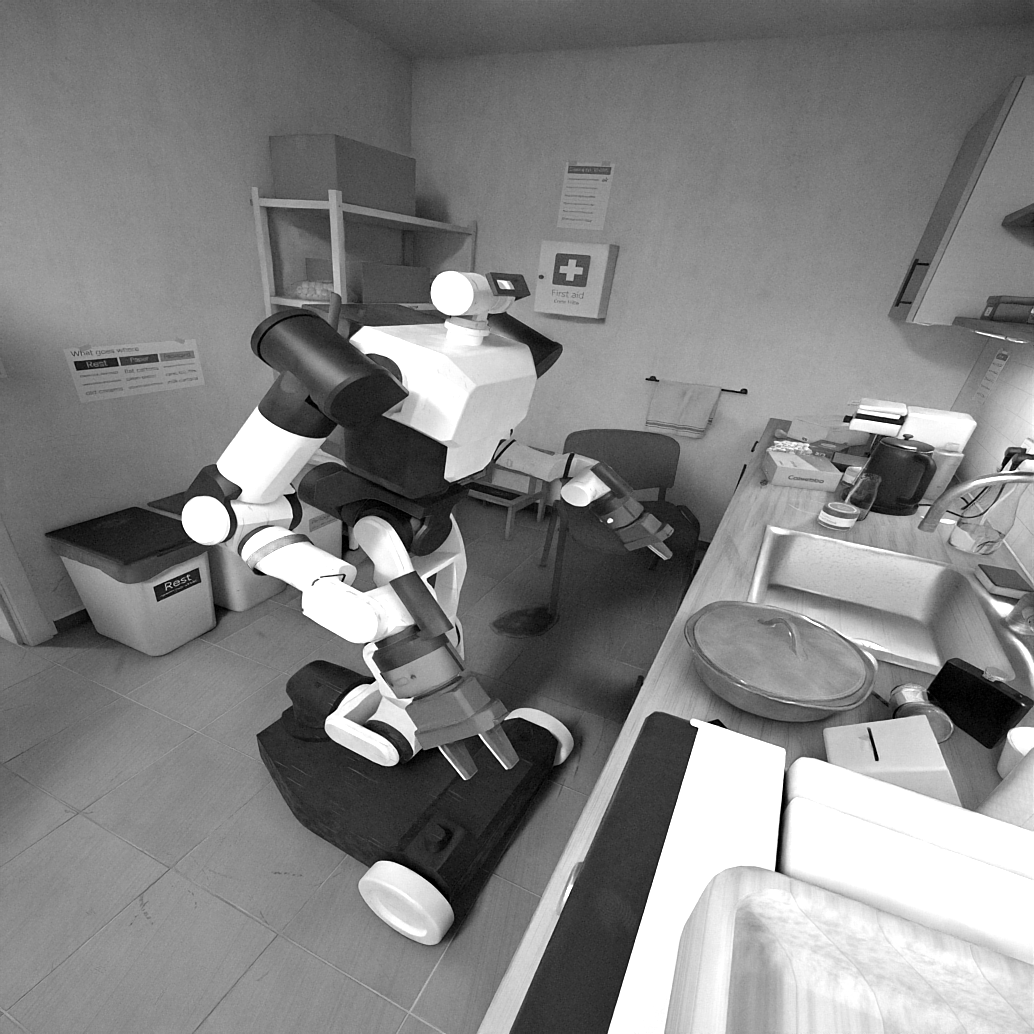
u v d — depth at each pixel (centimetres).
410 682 63.6
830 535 132.1
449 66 241.5
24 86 140.9
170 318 191.5
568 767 157.2
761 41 198.2
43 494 175.1
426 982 107.7
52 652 184.1
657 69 213.4
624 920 14.2
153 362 191.2
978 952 11.6
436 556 111.3
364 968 108.9
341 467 108.5
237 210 199.6
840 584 130.1
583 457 120.0
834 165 205.1
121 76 157.5
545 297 255.9
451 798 126.7
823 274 220.9
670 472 242.3
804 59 195.8
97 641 190.8
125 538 173.8
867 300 218.9
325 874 124.9
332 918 116.6
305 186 198.4
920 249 194.1
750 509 143.7
